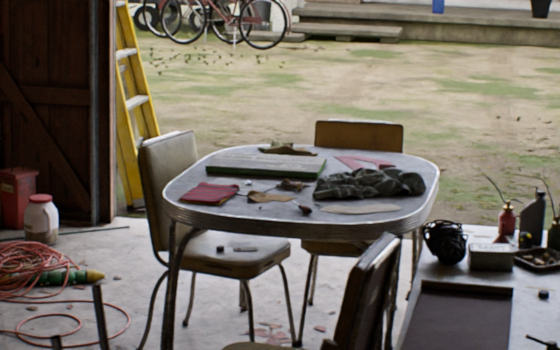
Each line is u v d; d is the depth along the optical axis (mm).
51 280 5548
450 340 3695
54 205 6813
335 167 4733
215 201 4102
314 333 5044
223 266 4494
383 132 5141
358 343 3349
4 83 6641
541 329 3850
